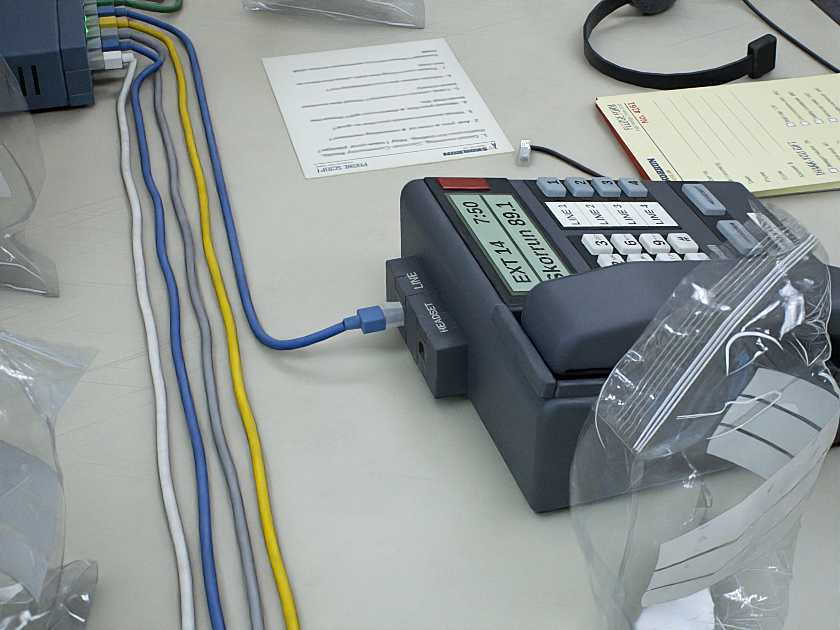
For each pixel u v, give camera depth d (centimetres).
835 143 91.6
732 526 49.7
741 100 96.7
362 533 63.9
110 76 102.1
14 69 94.8
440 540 63.5
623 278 63.2
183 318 77.6
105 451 68.6
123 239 84.2
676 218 77.6
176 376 73.4
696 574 51.6
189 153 92.0
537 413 61.0
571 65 103.1
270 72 102.2
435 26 108.8
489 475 67.0
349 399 71.8
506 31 108.0
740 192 82.0
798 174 88.3
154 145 93.6
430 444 68.9
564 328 60.7
